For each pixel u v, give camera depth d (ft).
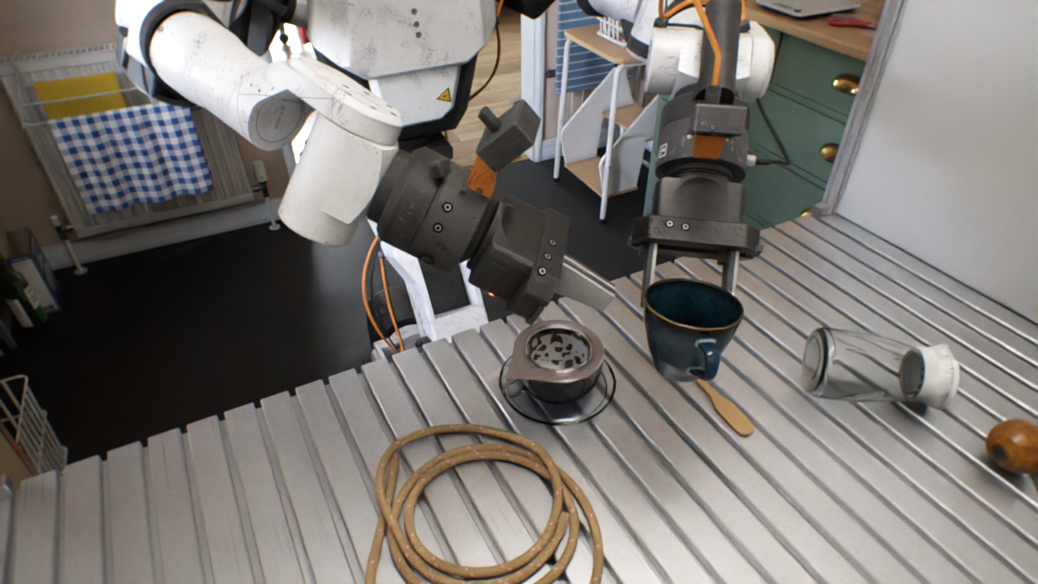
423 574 1.968
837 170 3.484
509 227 1.812
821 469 2.277
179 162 6.802
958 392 2.577
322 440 2.403
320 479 2.315
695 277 3.185
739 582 1.958
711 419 2.476
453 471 2.336
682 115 2.086
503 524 2.121
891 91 3.148
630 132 8.117
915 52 2.994
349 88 1.734
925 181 3.129
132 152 6.571
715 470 2.311
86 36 6.784
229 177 7.887
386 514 2.084
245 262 7.976
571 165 9.220
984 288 3.029
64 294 7.510
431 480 2.259
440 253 1.762
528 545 2.062
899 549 2.036
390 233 1.749
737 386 2.594
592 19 8.725
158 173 6.748
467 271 3.821
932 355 2.388
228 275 7.767
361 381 2.695
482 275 1.792
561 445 2.422
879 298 3.024
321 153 1.691
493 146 1.615
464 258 1.817
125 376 6.446
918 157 3.125
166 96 2.091
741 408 2.513
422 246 1.758
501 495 2.208
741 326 2.880
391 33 2.958
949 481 2.264
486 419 2.474
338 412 2.563
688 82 2.142
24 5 6.433
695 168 2.073
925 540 2.094
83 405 6.148
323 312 7.198
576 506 2.171
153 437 2.424
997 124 2.779
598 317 2.940
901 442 2.394
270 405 2.543
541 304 1.750
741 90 2.150
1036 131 2.658
